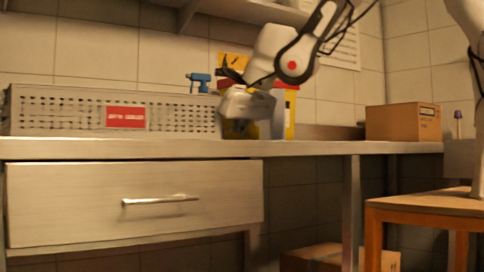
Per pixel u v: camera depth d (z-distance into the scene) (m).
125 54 1.469
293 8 1.683
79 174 0.783
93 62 1.394
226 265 1.709
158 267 1.520
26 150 0.713
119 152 0.828
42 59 1.283
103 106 0.974
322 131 2.065
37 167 0.732
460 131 2.012
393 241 2.336
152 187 0.879
